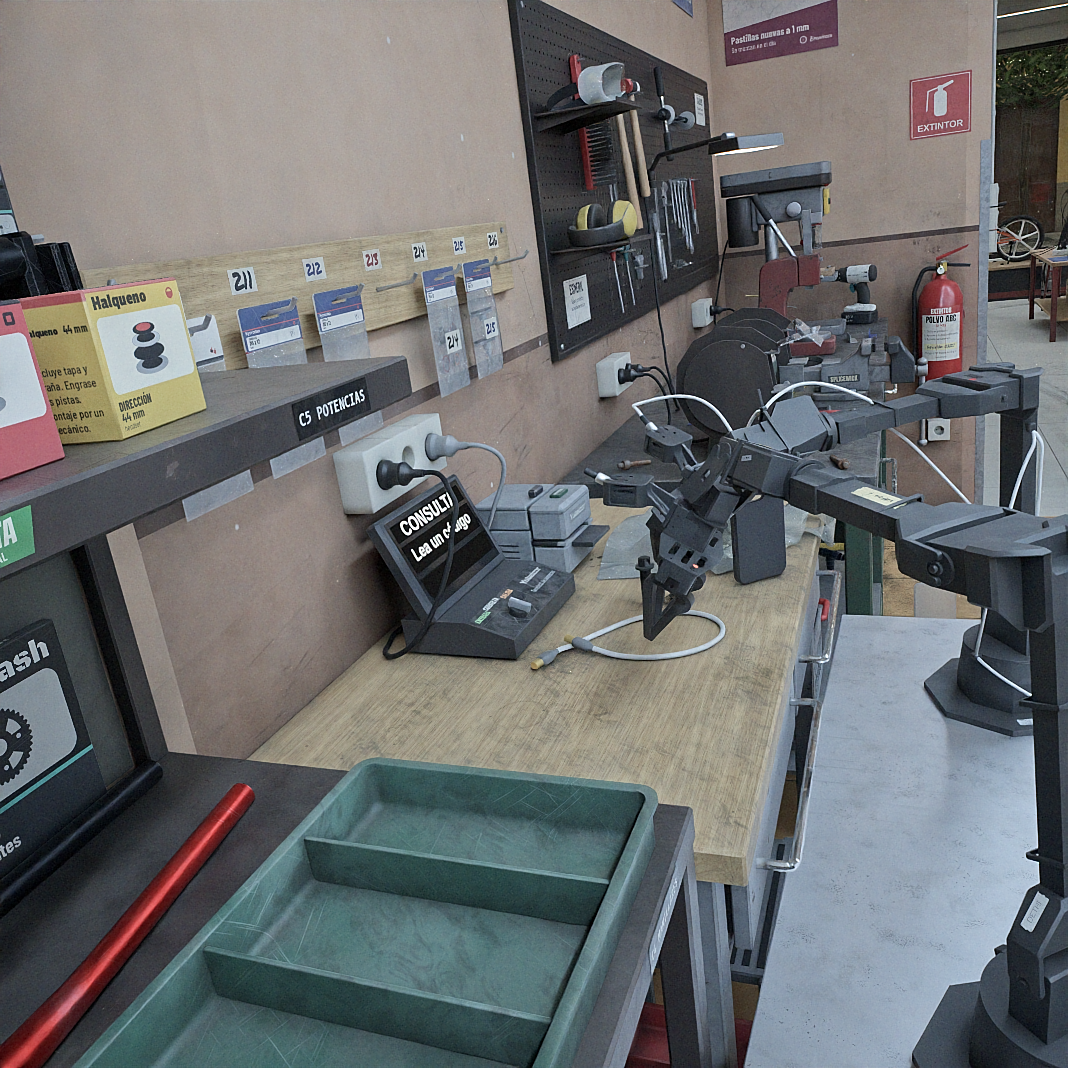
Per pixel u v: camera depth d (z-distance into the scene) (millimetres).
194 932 650
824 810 1075
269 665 1077
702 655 1122
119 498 421
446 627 1195
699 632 1183
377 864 651
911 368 2279
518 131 1793
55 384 469
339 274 1181
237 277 998
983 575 609
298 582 1130
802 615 1230
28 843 746
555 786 689
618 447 2172
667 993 747
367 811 748
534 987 558
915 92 3432
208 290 956
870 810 1064
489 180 1664
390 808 753
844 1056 768
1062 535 623
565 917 605
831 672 1377
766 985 848
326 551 1186
